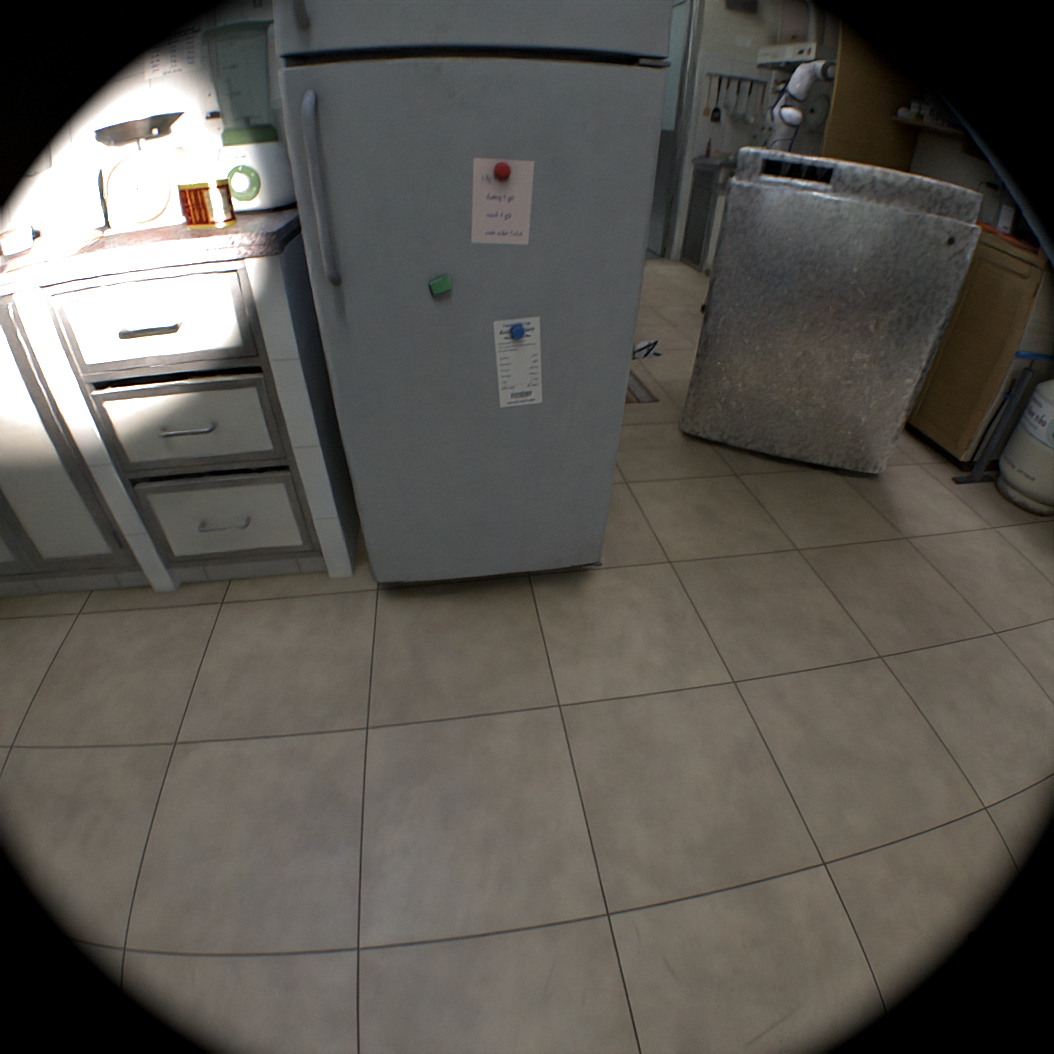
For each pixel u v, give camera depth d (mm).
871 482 1800
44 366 932
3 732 984
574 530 1246
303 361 1049
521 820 921
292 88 656
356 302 858
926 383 1952
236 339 980
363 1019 675
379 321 882
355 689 1129
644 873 850
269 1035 641
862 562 1468
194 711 1070
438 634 1251
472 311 892
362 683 1141
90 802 896
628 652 1217
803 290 1512
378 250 810
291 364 1026
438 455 1059
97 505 1150
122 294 886
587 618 1297
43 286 843
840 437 1730
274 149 1013
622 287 909
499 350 942
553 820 922
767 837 891
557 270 869
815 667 1183
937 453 1984
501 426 1039
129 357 961
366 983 714
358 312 869
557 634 1256
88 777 934
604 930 781
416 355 925
